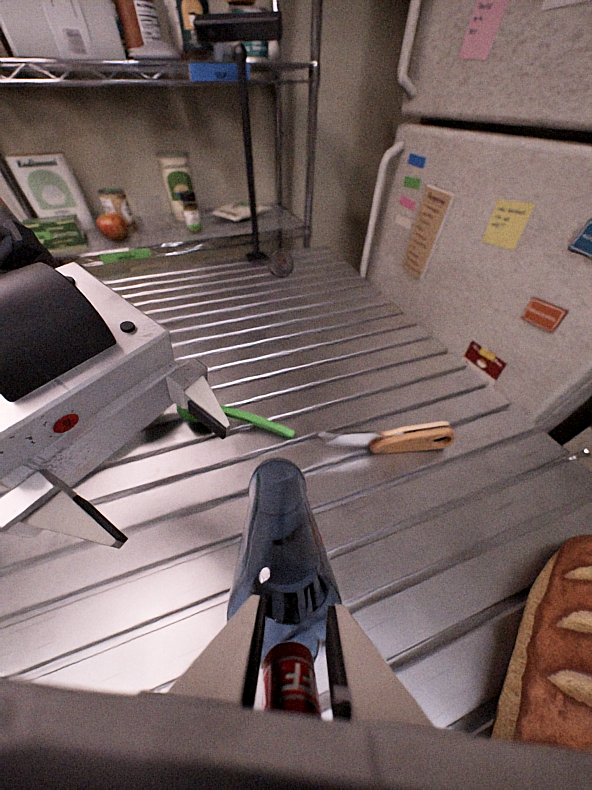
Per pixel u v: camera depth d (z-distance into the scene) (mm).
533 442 404
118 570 299
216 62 623
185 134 939
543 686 211
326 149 1101
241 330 599
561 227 470
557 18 415
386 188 829
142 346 123
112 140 893
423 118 735
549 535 320
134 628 271
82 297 108
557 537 318
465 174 600
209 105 910
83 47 619
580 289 467
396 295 904
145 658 252
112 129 877
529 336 559
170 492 357
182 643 259
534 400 580
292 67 725
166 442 408
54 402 102
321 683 241
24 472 104
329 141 1086
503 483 375
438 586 287
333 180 1186
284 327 606
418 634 262
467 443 404
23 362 96
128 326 125
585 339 477
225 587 288
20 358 95
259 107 953
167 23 774
